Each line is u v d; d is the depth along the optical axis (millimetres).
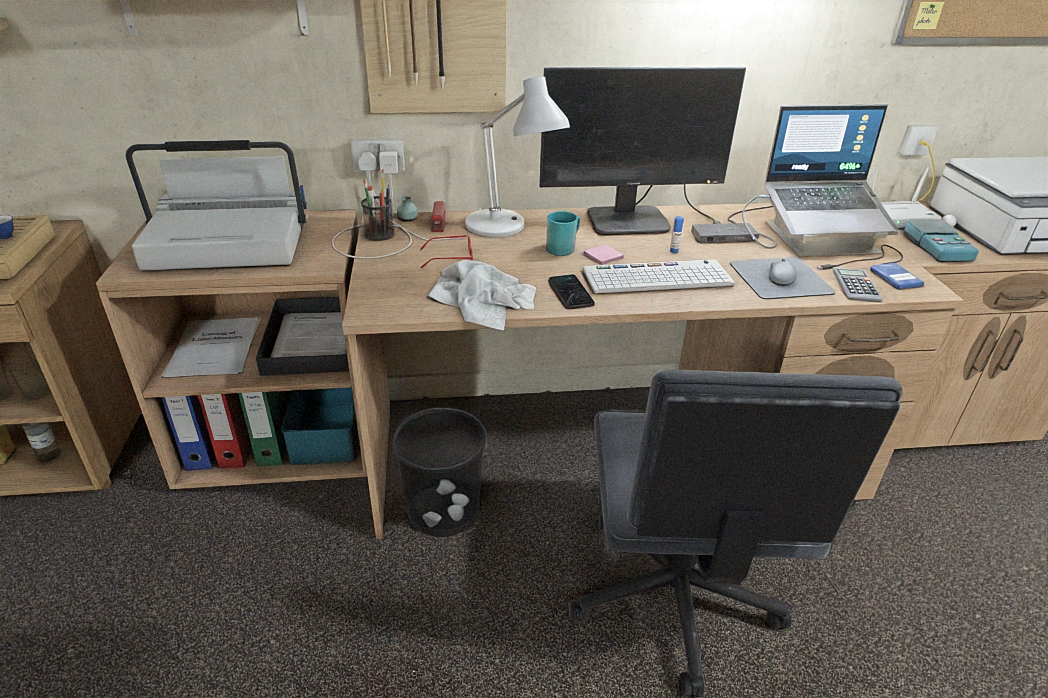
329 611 1805
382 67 1893
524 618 1800
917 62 2068
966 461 2327
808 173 1998
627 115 1876
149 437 2339
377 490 1931
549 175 1946
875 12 1975
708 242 1956
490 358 2493
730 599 1861
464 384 2527
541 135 1883
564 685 1653
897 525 2088
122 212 2051
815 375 1141
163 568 1904
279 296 2223
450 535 2014
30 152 1929
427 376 2490
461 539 2009
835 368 1811
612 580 1903
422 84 1929
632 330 2495
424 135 2025
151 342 1966
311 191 2080
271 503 2108
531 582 1892
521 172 2120
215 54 1844
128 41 1804
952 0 1969
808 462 1202
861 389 1134
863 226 1899
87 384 2033
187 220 1823
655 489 1258
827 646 1752
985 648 1757
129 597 1827
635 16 1909
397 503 2118
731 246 1944
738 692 1648
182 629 1754
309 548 1971
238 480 2104
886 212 1944
